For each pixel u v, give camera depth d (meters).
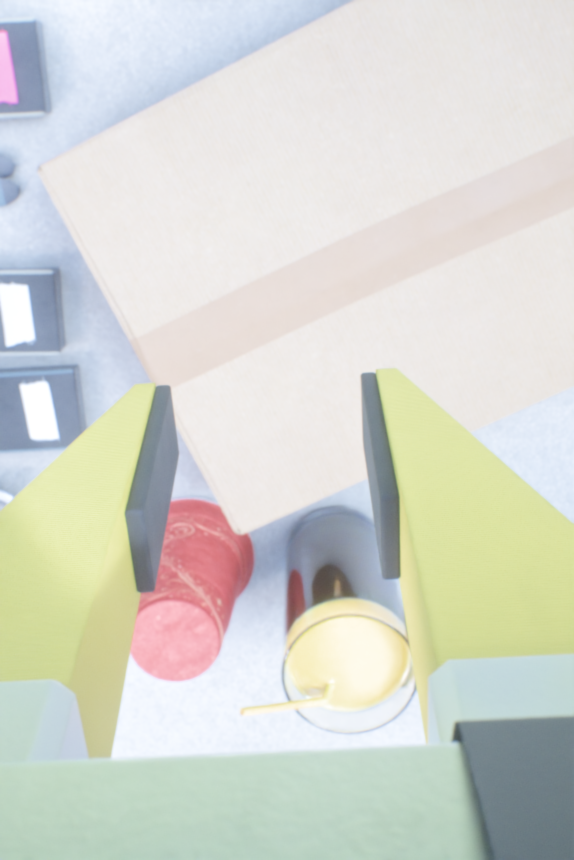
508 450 0.632
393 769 0.058
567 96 0.475
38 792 0.058
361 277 0.504
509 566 0.093
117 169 0.489
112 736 0.098
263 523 0.551
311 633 0.529
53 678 0.083
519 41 0.468
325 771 0.058
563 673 0.076
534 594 0.088
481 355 0.517
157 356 0.518
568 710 0.072
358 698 0.541
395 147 0.484
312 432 0.532
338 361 0.519
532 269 0.502
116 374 0.620
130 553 0.112
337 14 0.466
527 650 0.082
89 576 0.096
